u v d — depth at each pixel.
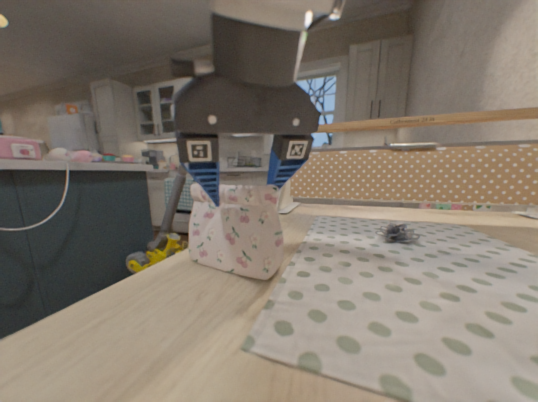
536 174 0.438
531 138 0.667
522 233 0.400
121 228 1.276
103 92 2.912
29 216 0.892
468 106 1.019
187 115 0.148
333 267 0.258
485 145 0.480
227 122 0.159
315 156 0.595
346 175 0.562
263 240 0.221
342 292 0.204
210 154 0.178
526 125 0.689
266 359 0.132
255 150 2.961
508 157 0.453
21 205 0.868
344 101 2.470
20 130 4.752
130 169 1.277
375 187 0.542
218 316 0.172
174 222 2.895
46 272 0.956
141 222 1.404
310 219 0.528
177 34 2.638
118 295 0.202
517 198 0.452
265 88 0.149
